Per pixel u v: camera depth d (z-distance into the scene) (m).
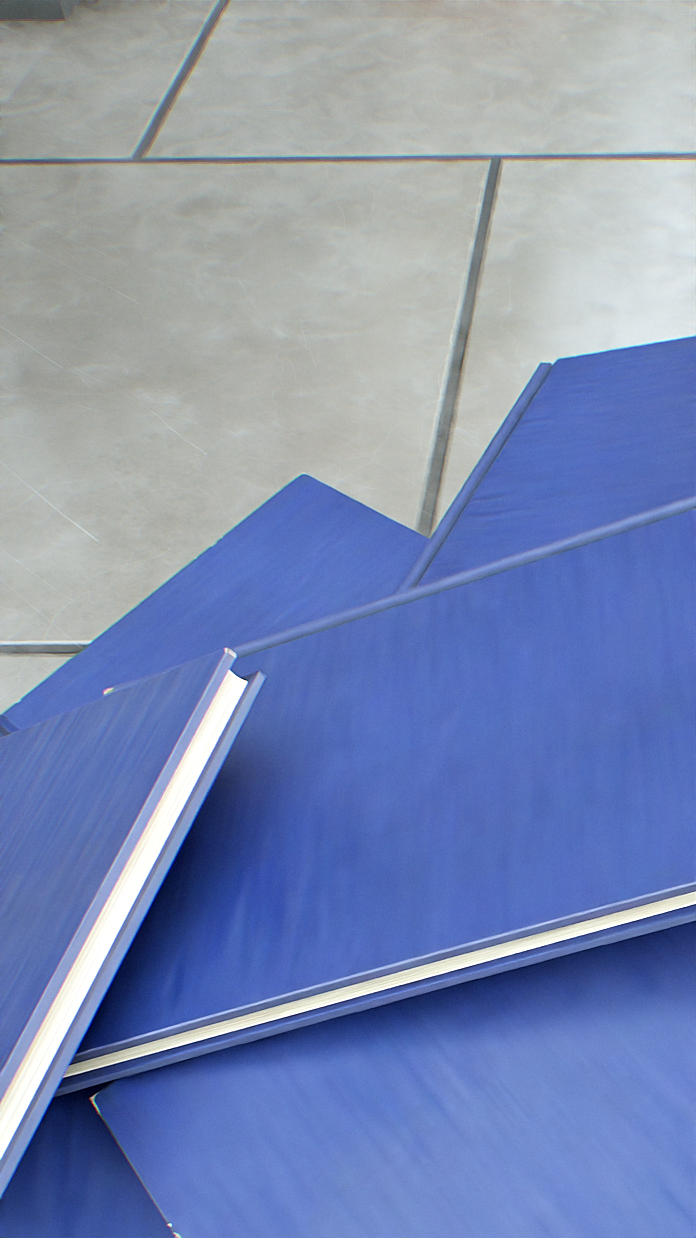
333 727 0.324
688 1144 0.276
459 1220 0.271
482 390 0.603
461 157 0.744
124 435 0.583
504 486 0.404
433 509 0.550
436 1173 0.276
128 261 0.676
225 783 0.323
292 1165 0.279
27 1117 0.254
